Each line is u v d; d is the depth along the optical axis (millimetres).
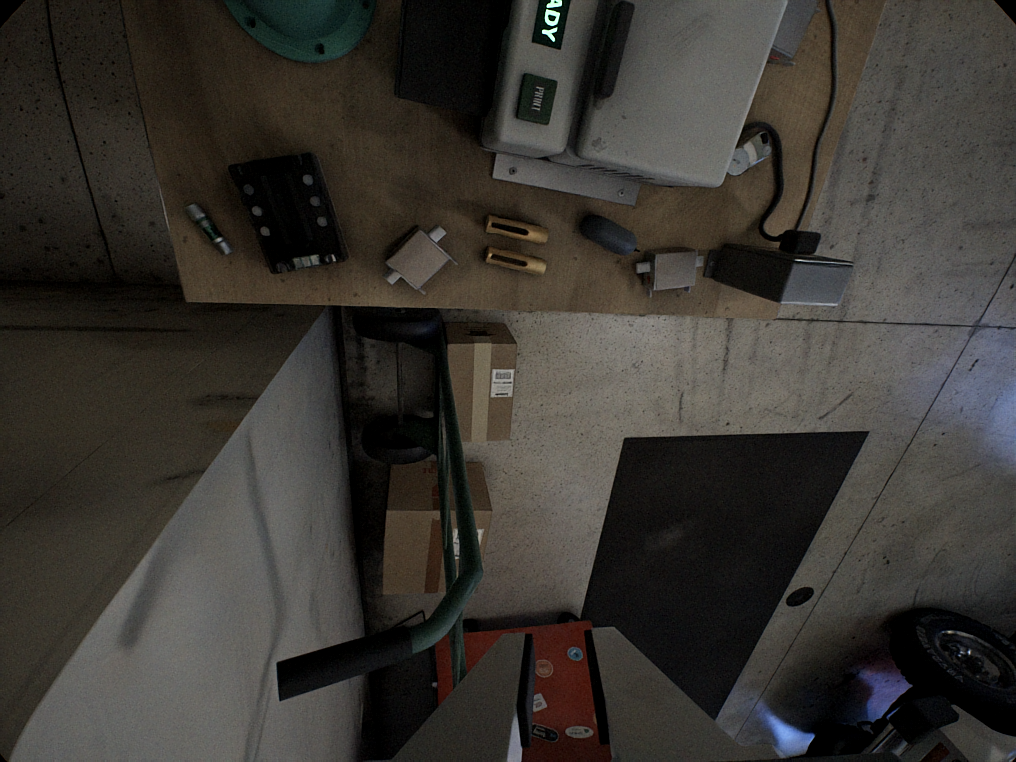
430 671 2359
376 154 440
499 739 80
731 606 2544
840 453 2114
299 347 936
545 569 2139
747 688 3047
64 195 1166
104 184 1170
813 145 507
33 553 391
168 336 914
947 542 2641
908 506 2408
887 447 2160
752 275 493
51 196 1162
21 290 1145
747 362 1785
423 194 464
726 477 2055
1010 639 2928
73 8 1000
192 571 484
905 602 2881
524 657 110
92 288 1211
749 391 1854
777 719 3362
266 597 719
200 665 498
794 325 1743
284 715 803
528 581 2159
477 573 534
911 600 2883
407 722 2545
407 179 455
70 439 555
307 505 995
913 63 1369
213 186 429
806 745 3700
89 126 1110
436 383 1594
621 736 78
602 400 1751
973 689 2416
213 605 532
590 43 341
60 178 1148
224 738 556
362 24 384
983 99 1456
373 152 439
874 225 1603
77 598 355
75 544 405
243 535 628
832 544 2446
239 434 618
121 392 679
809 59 465
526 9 315
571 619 2266
